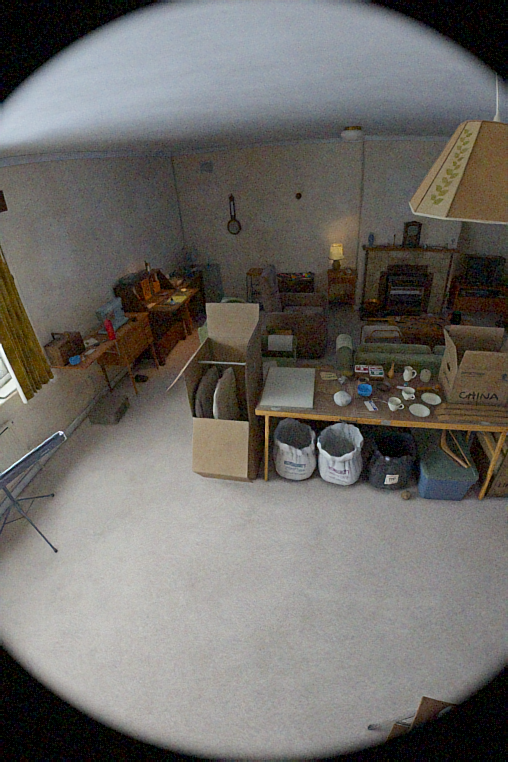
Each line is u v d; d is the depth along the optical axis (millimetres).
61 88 980
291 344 3338
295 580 1984
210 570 2067
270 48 921
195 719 1379
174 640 1716
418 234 4539
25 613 1794
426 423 2034
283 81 1351
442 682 1416
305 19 697
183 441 3098
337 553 2112
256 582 1988
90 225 3380
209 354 2710
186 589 1967
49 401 2986
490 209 639
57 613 1818
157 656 1643
